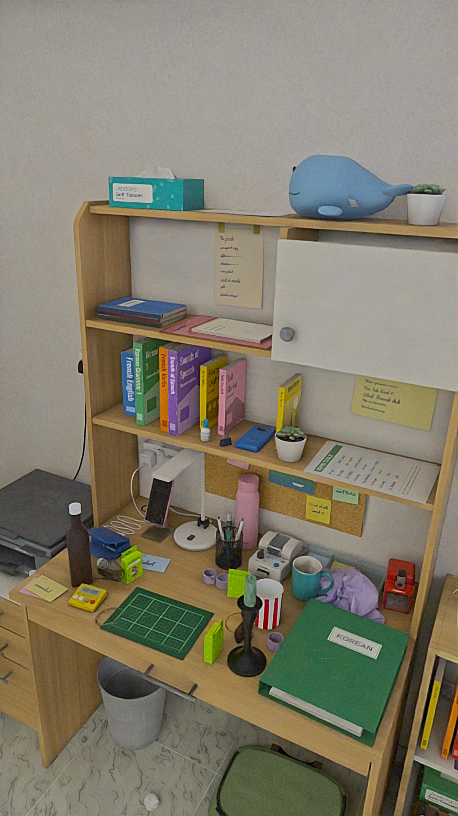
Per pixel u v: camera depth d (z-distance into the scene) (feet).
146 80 5.167
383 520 5.512
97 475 6.023
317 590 5.225
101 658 6.782
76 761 6.334
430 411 4.900
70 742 6.540
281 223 4.377
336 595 5.233
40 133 5.870
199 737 6.639
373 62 4.306
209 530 6.118
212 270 5.423
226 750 6.499
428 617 5.632
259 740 6.623
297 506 5.837
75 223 5.061
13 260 6.602
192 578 5.492
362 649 4.539
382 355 4.124
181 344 5.295
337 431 5.371
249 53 4.689
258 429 5.459
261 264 5.174
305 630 4.713
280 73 4.630
